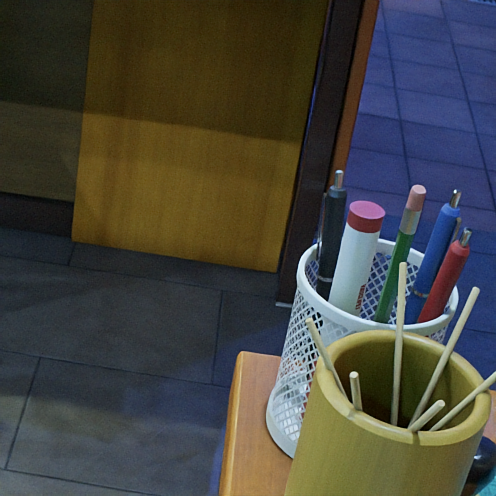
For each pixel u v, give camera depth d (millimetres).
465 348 2312
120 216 2493
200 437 2071
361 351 534
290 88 2271
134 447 2043
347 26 2075
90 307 2361
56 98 2381
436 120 3124
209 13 2225
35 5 2286
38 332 2288
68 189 2484
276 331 2328
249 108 2310
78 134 2413
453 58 3475
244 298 2412
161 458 2024
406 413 550
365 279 610
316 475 514
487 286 2494
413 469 485
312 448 514
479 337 2344
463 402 507
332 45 2099
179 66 2294
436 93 3263
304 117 2296
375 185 2816
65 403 2127
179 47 2273
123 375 2197
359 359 536
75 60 2330
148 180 2437
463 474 500
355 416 487
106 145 2414
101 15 2270
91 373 2197
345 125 2185
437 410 459
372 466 490
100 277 2445
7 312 2334
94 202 2488
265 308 2388
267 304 2399
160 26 2258
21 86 2382
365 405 554
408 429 481
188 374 2208
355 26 2072
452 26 3686
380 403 553
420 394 542
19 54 2346
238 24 2225
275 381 708
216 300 2401
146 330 2310
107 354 2245
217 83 2296
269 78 2269
